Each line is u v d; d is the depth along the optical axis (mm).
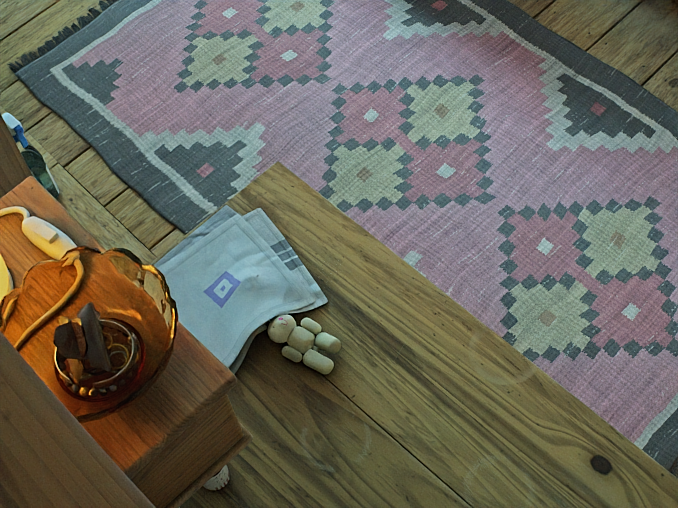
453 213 2033
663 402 1767
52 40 2417
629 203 2019
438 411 1022
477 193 2058
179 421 730
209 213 2071
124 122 2232
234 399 1044
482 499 965
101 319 765
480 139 2138
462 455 993
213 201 2089
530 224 2006
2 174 1715
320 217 1168
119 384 734
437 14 2363
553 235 1988
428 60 2277
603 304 1892
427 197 2060
